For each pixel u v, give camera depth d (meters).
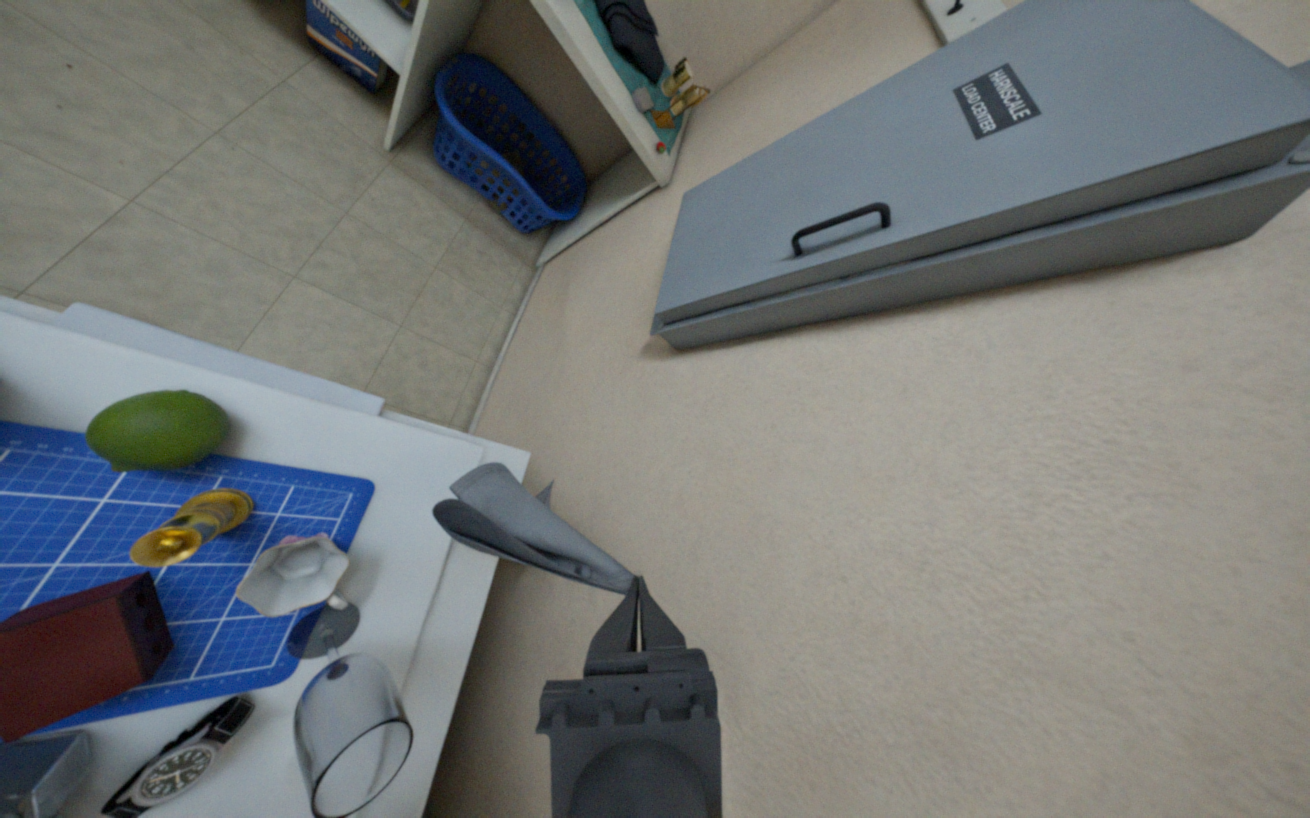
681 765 0.106
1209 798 0.150
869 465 0.339
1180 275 0.235
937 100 0.332
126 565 0.201
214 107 0.711
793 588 0.337
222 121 0.722
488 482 0.310
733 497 0.429
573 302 1.066
